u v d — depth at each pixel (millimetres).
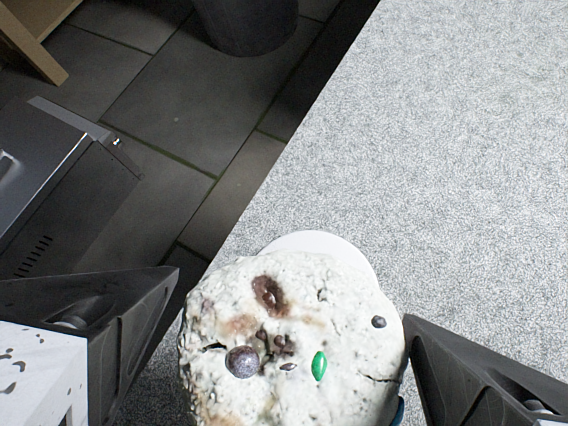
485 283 191
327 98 253
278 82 1385
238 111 1354
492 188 211
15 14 1467
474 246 199
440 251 201
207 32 1455
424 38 263
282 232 218
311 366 109
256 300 117
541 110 227
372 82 253
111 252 1192
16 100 1102
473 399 84
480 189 212
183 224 1197
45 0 1475
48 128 1036
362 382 108
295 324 113
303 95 1344
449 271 196
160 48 1556
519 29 255
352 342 113
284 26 1384
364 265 197
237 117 1344
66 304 75
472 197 211
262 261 124
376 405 107
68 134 1015
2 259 946
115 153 1130
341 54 1399
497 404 77
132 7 1690
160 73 1488
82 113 1459
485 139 224
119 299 85
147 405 189
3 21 1256
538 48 246
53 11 1436
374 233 210
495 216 204
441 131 231
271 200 227
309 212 220
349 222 215
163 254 1166
